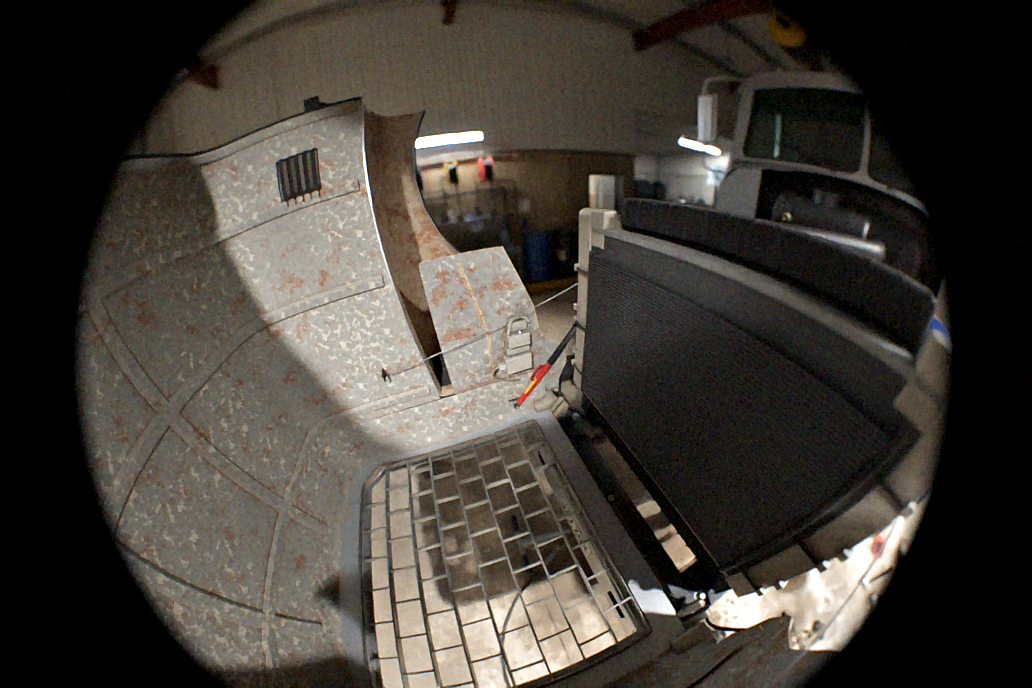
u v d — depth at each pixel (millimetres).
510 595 1218
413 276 1349
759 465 398
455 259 911
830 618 496
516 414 1388
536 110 3598
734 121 4485
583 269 952
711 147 6207
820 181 807
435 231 1295
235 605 303
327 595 629
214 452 479
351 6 1477
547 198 4580
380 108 2868
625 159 4524
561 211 4808
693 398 567
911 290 125
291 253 774
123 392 236
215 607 247
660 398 691
